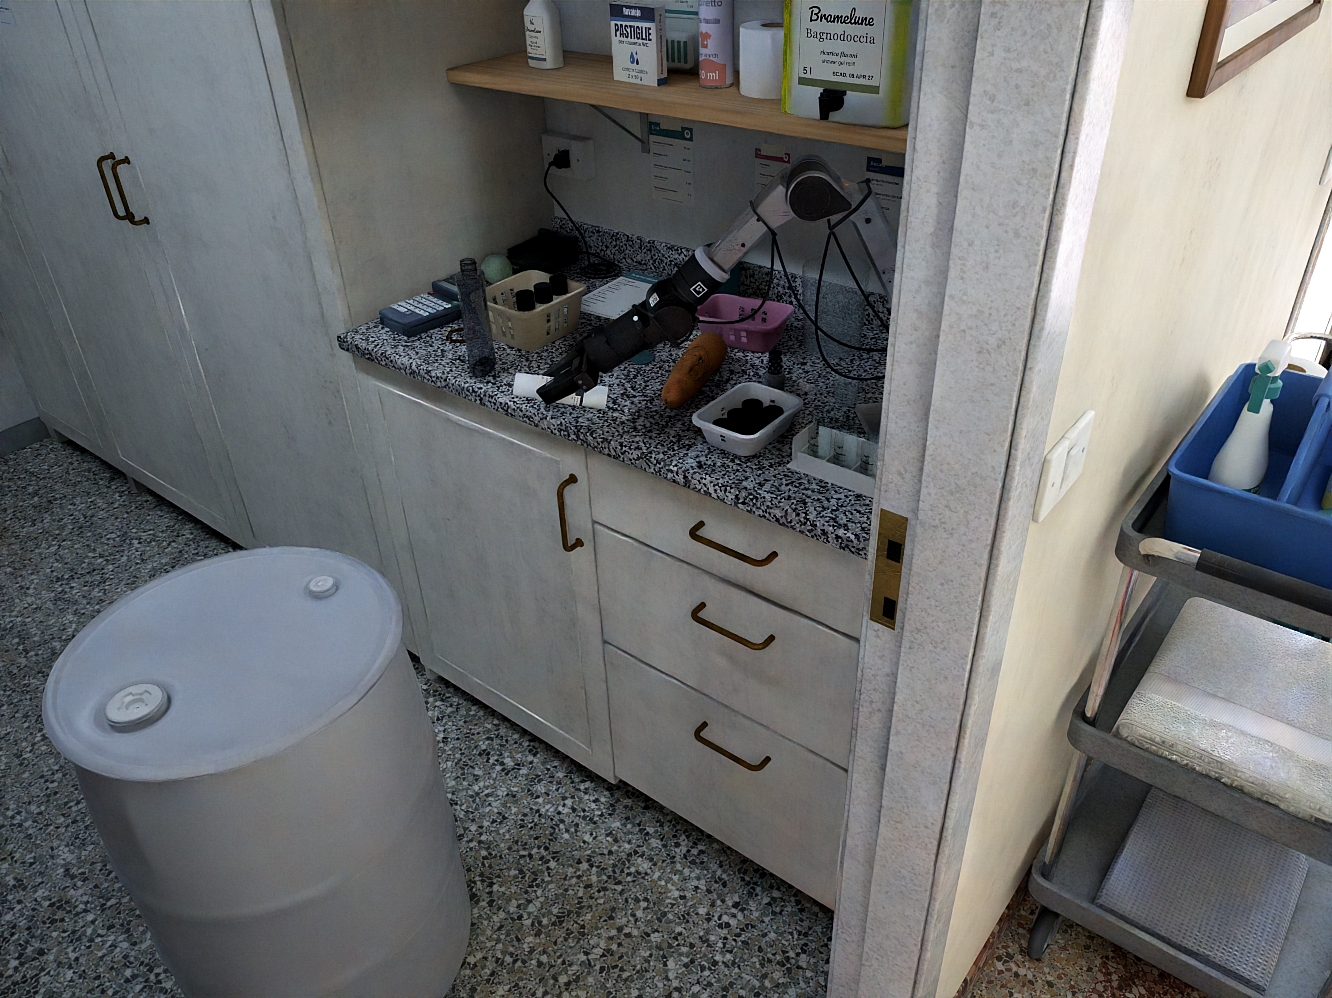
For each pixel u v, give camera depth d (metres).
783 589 1.450
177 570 1.560
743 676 1.600
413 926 1.560
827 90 1.384
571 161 2.073
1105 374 1.072
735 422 1.495
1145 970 1.740
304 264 1.870
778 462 1.444
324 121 1.716
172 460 2.756
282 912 1.379
